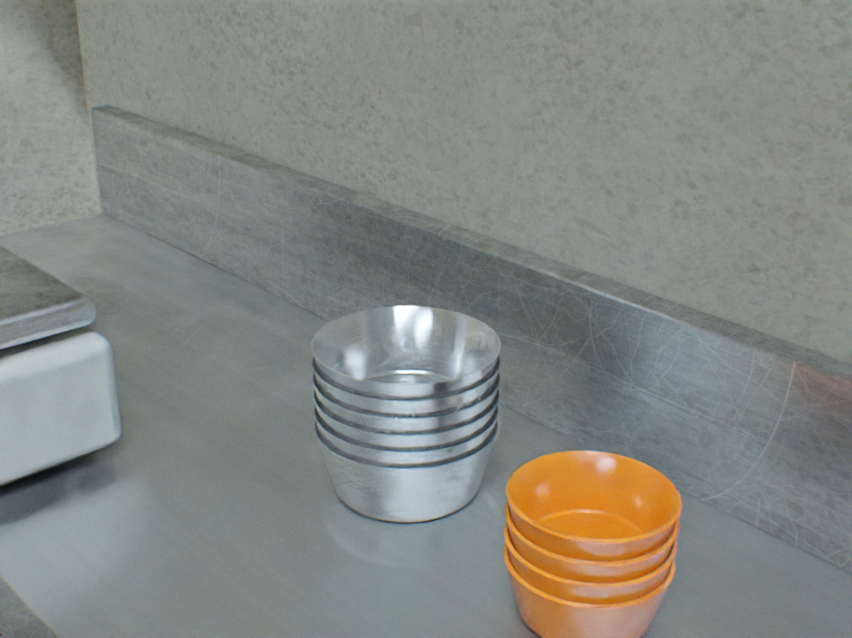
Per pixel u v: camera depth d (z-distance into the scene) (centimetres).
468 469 53.5
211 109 84.5
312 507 55.6
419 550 52.3
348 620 47.7
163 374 69.0
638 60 54.8
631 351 57.0
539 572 44.5
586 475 49.2
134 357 71.1
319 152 75.9
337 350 56.8
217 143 83.8
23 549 52.2
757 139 51.1
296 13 73.8
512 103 61.7
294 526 54.1
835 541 51.0
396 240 68.7
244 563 51.3
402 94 68.2
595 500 49.3
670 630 47.2
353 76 71.2
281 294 79.8
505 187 63.8
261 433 62.3
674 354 55.0
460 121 65.1
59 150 99.0
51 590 49.4
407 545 52.7
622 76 55.8
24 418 54.8
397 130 69.4
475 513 55.2
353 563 51.4
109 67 94.6
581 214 60.1
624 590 44.0
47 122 97.5
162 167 87.8
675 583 50.2
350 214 71.4
